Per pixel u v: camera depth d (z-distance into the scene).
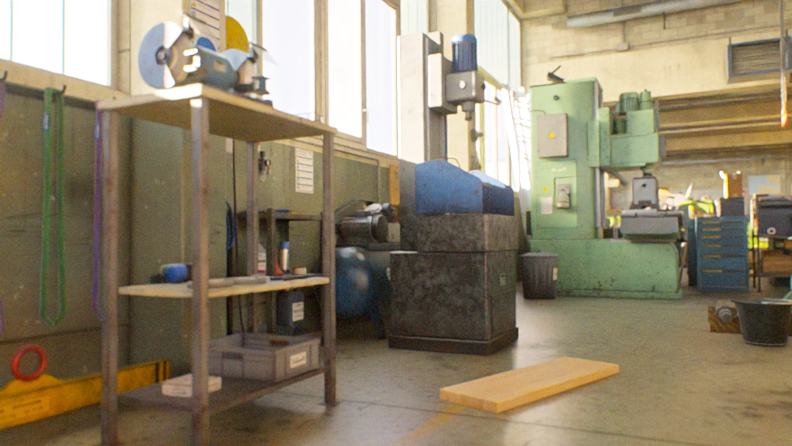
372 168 5.238
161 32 2.059
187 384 2.020
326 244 2.512
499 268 3.748
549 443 1.995
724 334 4.185
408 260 3.736
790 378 2.876
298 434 2.113
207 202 1.872
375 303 4.096
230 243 3.421
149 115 2.137
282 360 2.230
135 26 2.971
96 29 2.937
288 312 3.761
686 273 11.239
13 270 2.451
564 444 1.984
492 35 8.921
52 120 2.616
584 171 7.122
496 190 4.192
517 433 2.100
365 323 4.915
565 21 10.015
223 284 1.992
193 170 1.861
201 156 1.853
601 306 5.964
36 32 2.666
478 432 2.115
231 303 3.545
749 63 8.358
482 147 8.268
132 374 2.432
